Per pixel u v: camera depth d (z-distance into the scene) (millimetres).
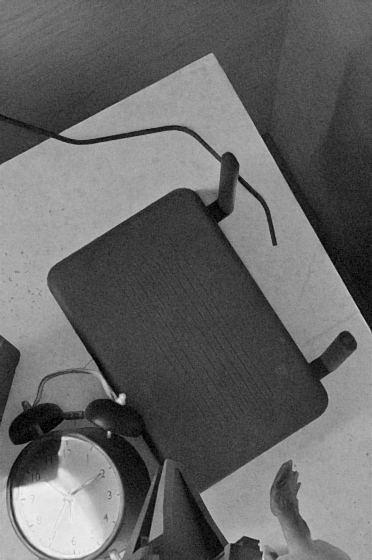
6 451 1123
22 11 1169
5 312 1136
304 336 1133
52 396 1128
